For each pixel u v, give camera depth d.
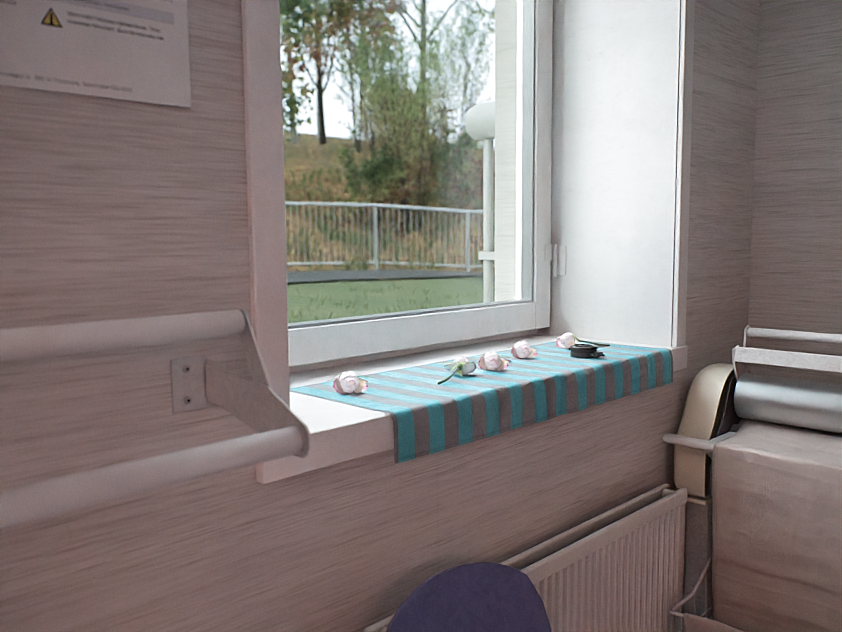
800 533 1.626
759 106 2.172
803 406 1.739
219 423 1.022
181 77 0.947
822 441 1.722
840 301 2.067
